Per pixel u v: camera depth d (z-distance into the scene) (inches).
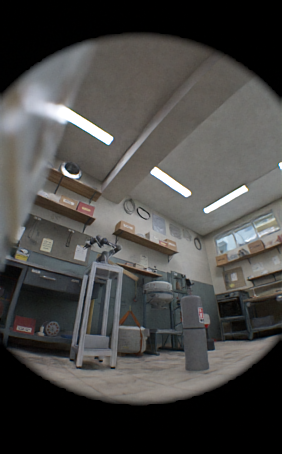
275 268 142.84
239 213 186.50
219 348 93.71
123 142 120.72
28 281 60.14
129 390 28.10
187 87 79.40
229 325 156.05
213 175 143.23
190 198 168.58
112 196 143.55
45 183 114.71
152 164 115.57
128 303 112.45
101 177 148.84
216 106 82.13
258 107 93.42
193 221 202.19
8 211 9.63
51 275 66.79
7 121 4.92
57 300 86.16
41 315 77.70
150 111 102.06
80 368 42.56
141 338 75.74
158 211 187.62
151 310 121.24
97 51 73.99
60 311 84.38
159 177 143.08
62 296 77.52
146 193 164.25
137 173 122.40
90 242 82.26
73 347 52.05
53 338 56.89
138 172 121.62
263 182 146.19
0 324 61.32
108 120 107.36
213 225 208.38
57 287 66.06
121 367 49.77
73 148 124.96
